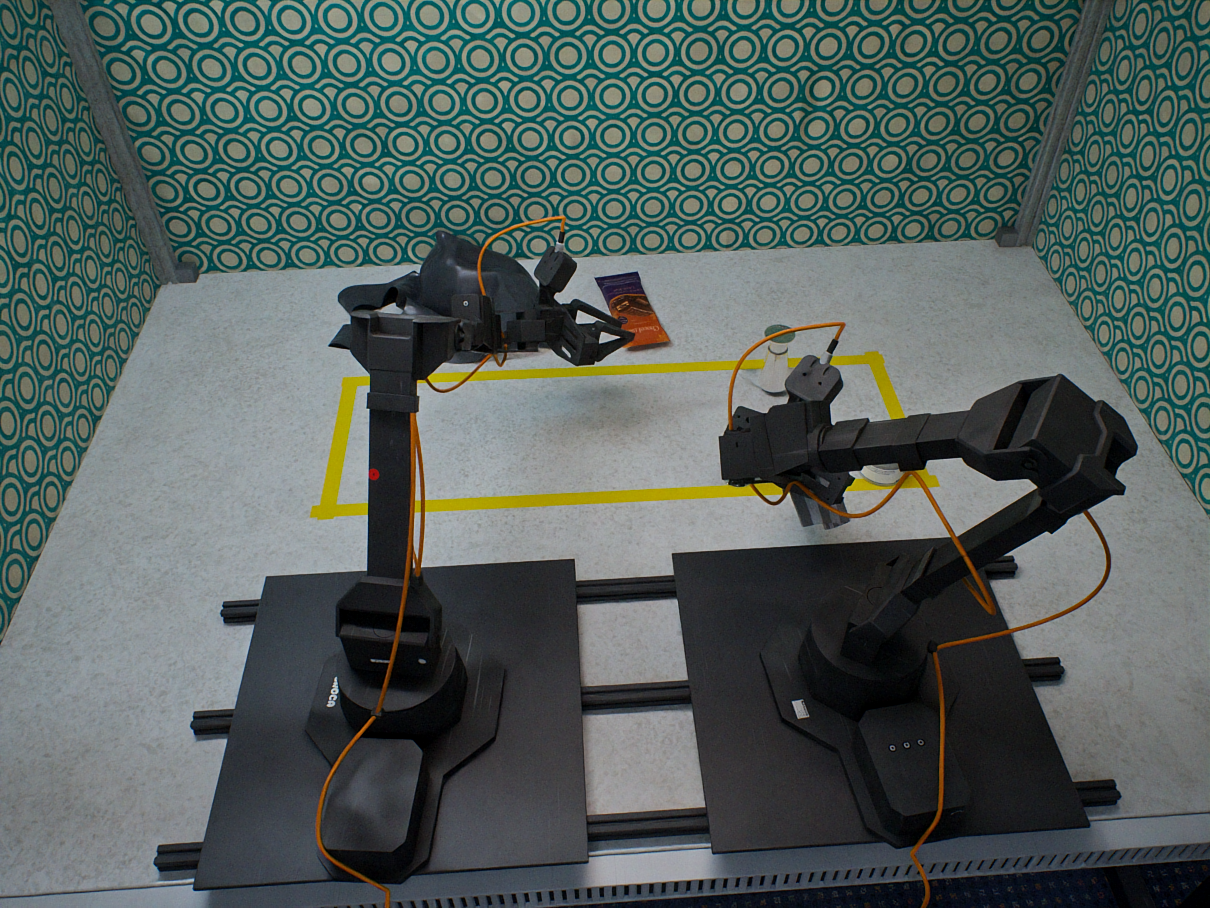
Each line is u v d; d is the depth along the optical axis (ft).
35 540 4.161
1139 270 4.728
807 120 5.257
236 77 4.891
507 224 5.573
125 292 5.130
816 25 4.906
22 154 4.218
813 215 5.668
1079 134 5.208
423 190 5.390
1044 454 2.455
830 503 3.432
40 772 3.487
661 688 3.645
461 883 3.213
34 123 4.327
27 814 3.378
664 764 3.494
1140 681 3.720
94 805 3.399
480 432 4.710
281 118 5.053
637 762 3.500
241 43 4.778
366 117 5.080
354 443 4.661
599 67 4.980
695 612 3.852
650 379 4.977
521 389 4.929
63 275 4.508
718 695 3.590
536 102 5.085
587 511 4.347
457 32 4.811
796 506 3.950
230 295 5.510
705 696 3.588
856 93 5.170
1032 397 2.675
